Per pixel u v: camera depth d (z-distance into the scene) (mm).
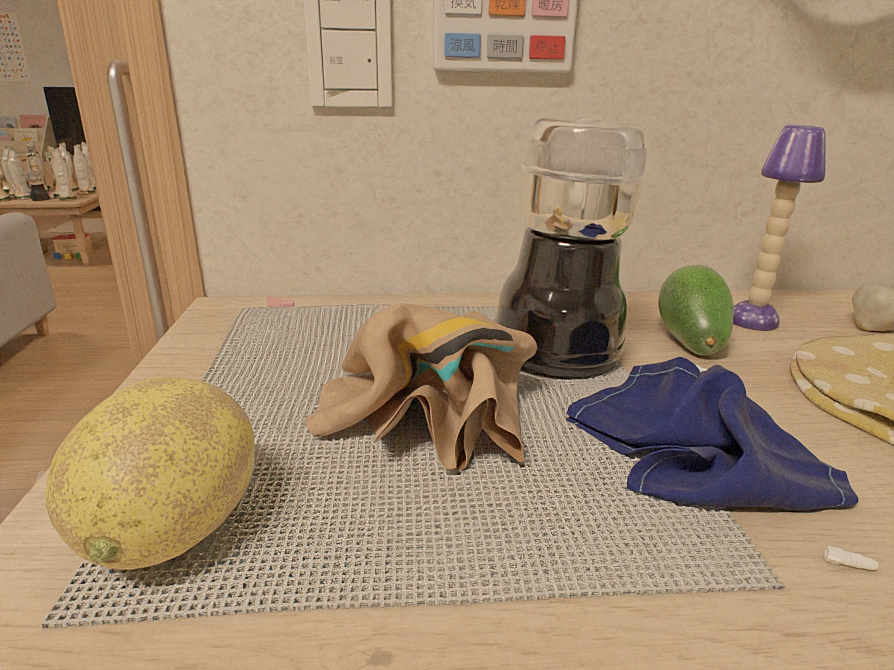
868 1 513
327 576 249
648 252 593
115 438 223
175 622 229
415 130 527
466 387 342
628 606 240
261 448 333
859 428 367
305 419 364
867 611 239
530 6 483
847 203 589
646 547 271
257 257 561
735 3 505
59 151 3423
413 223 561
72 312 2947
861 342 462
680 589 247
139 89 489
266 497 296
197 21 477
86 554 221
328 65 488
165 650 218
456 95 517
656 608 240
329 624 230
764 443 333
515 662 216
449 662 216
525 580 251
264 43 488
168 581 246
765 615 237
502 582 248
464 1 475
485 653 220
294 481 308
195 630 226
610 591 244
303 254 564
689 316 447
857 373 411
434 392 345
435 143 533
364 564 255
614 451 336
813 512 294
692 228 586
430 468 321
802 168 450
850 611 239
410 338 337
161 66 483
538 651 221
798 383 414
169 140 507
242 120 511
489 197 557
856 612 238
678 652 221
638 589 245
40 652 216
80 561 257
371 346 327
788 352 468
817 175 452
